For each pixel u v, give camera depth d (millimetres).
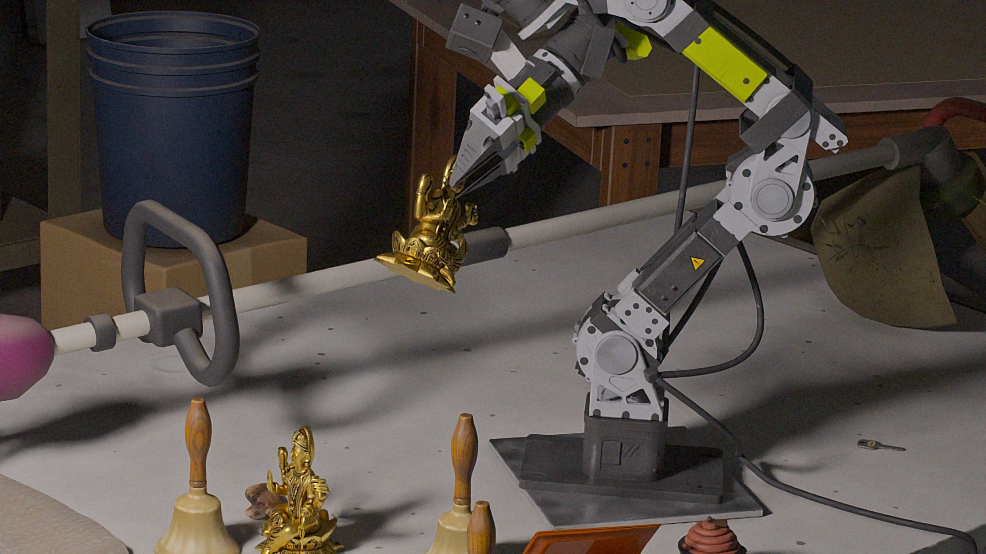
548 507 2476
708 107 3962
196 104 3585
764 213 2424
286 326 2974
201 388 2767
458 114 6951
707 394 2825
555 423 2718
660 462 2525
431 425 2695
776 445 2688
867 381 2891
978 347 3022
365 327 2984
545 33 4408
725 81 2391
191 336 2505
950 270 5806
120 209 3662
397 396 2772
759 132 2400
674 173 6482
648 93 4027
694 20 2374
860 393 2852
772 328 3052
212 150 3625
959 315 3134
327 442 2635
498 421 2715
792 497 2554
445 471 2575
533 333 2993
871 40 4482
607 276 3215
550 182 6346
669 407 2781
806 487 2581
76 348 2472
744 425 2739
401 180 6297
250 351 2887
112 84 3587
